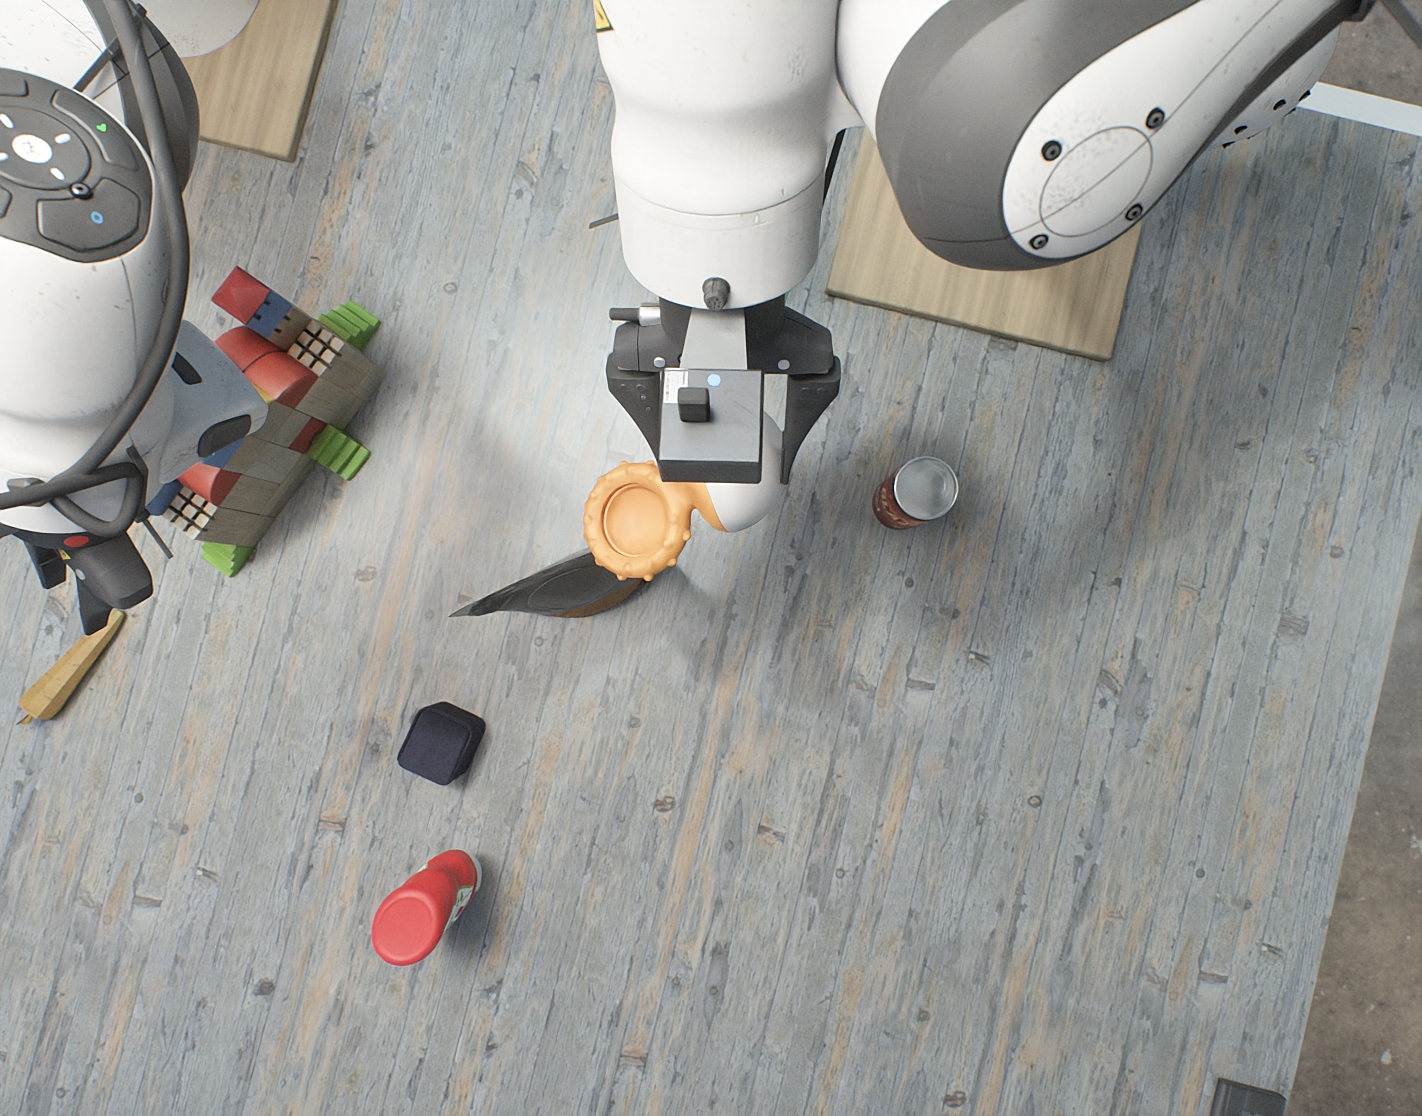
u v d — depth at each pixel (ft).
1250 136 1.887
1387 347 2.954
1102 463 2.944
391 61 2.997
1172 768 2.910
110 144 1.051
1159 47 0.846
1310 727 2.913
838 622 2.930
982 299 2.917
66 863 2.912
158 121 1.041
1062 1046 2.882
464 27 3.000
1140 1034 2.883
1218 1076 2.877
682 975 2.893
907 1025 2.886
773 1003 2.890
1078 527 2.937
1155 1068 2.879
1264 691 2.918
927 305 2.917
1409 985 5.673
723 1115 2.878
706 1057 2.885
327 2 2.957
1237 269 2.964
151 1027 2.894
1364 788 5.715
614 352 1.534
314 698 2.927
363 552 2.942
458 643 2.931
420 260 2.974
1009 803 2.908
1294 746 2.911
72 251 1.004
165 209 1.080
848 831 2.907
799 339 1.486
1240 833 2.903
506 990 2.894
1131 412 2.949
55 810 2.918
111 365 1.133
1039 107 0.858
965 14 0.877
